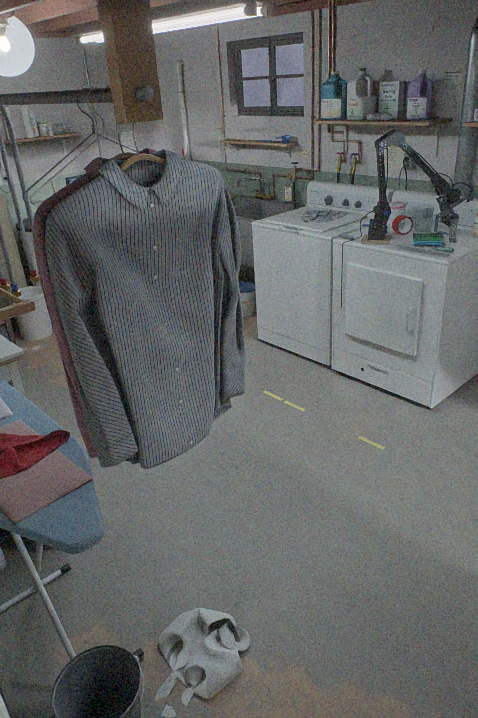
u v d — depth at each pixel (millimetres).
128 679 1772
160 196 1195
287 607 2120
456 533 2395
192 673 1870
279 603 2138
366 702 1786
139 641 2031
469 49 3059
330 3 3664
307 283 3601
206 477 2834
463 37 3151
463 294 3028
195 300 1370
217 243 1349
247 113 4675
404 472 2772
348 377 3648
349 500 2619
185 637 1967
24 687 1903
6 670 1963
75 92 1230
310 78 3995
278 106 4420
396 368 3283
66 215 1071
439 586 2161
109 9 986
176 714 1791
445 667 1872
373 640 1976
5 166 1815
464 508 2525
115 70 1036
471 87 3115
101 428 1271
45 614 2161
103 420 1266
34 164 4700
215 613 2051
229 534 2474
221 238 1344
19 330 4708
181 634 1965
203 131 5029
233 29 4356
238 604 2146
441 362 3098
